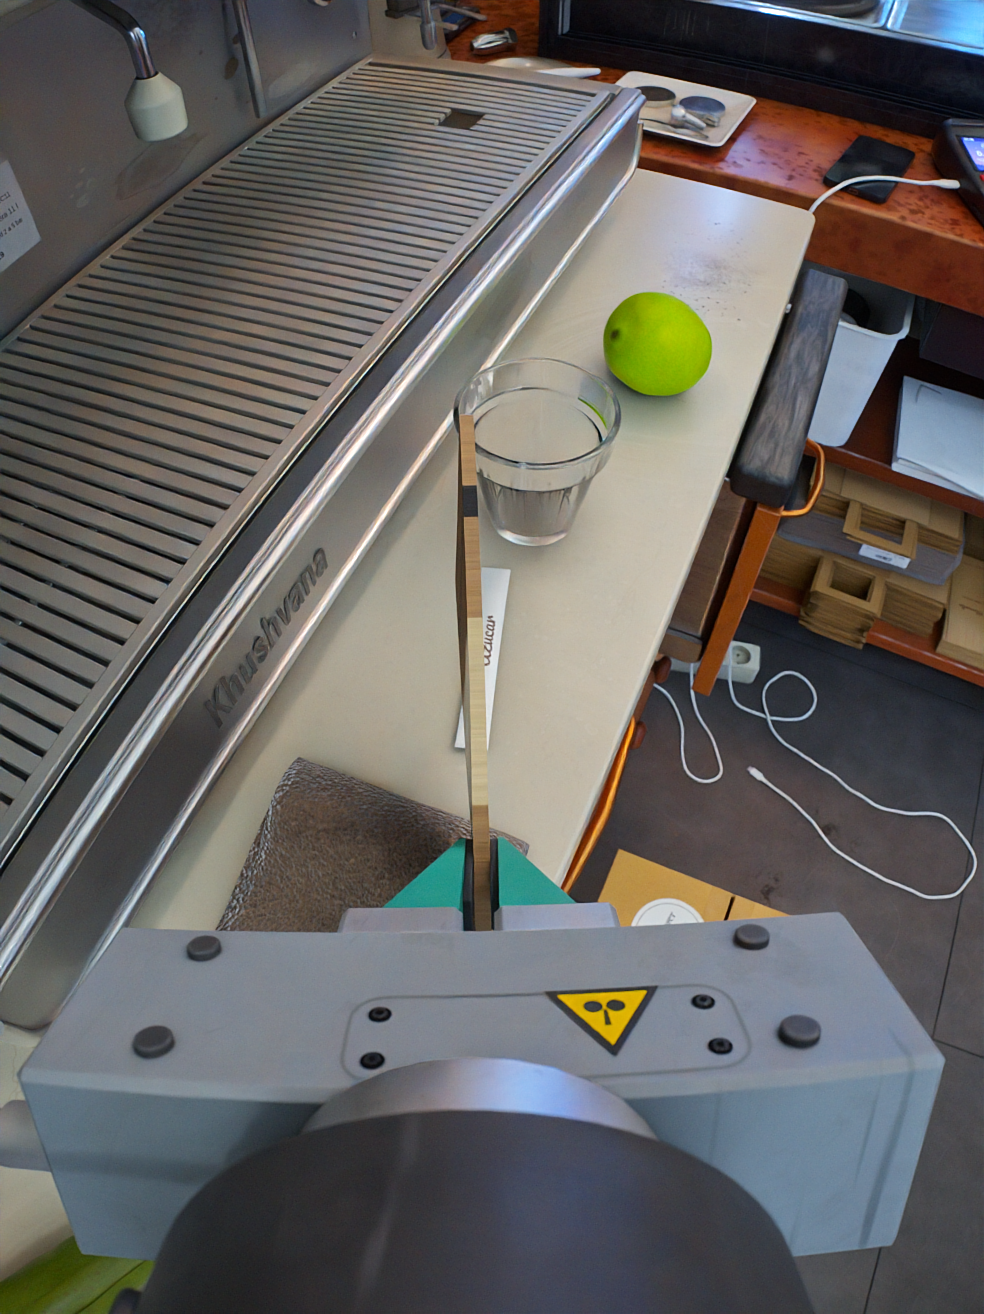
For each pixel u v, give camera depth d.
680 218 0.666
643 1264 0.062
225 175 0.519
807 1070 0.106
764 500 0.579
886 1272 0.953
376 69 0.613
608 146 0.544
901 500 1.190
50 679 0.310
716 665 0.758
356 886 0.360
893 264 0.816
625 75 0.932
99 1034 0.117
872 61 0.869
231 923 0.361
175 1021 0.121
